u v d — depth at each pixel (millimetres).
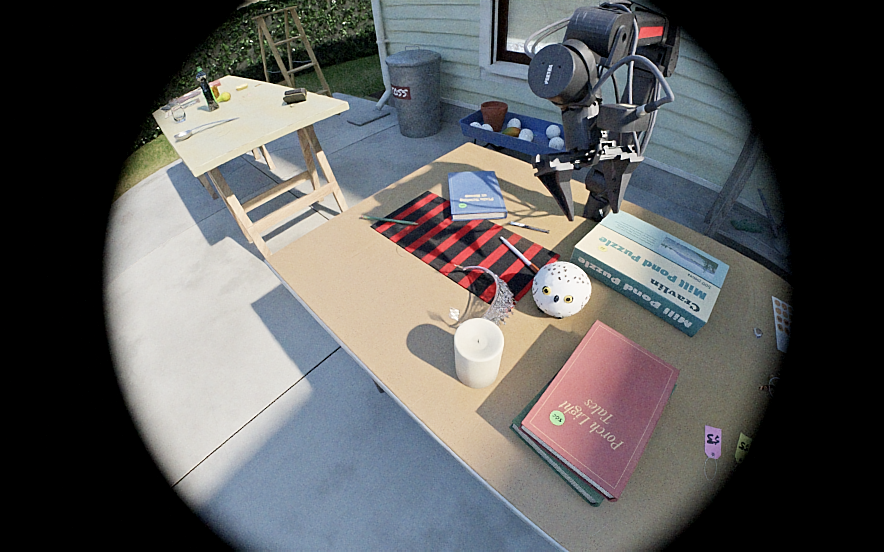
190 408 1170
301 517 919
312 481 998
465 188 798
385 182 2284
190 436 1089
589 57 321
